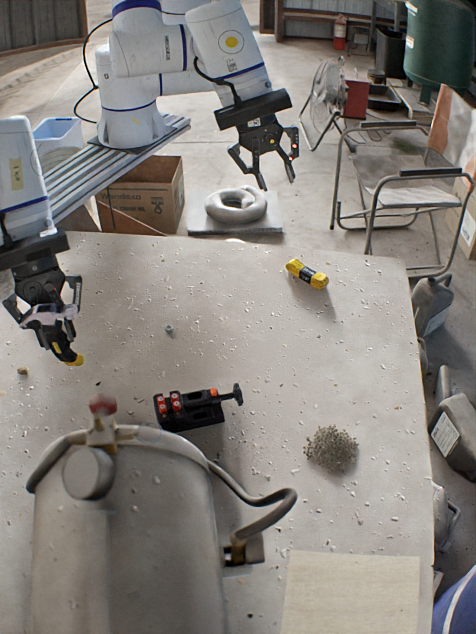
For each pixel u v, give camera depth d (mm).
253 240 2599
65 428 819
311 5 5024
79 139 2986
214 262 1103
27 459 777
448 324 2193
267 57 4773
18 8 4928
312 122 3611
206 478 598
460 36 3150
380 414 835
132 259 1113
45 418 832
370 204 2843
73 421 829
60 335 788
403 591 625
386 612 605
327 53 4966
